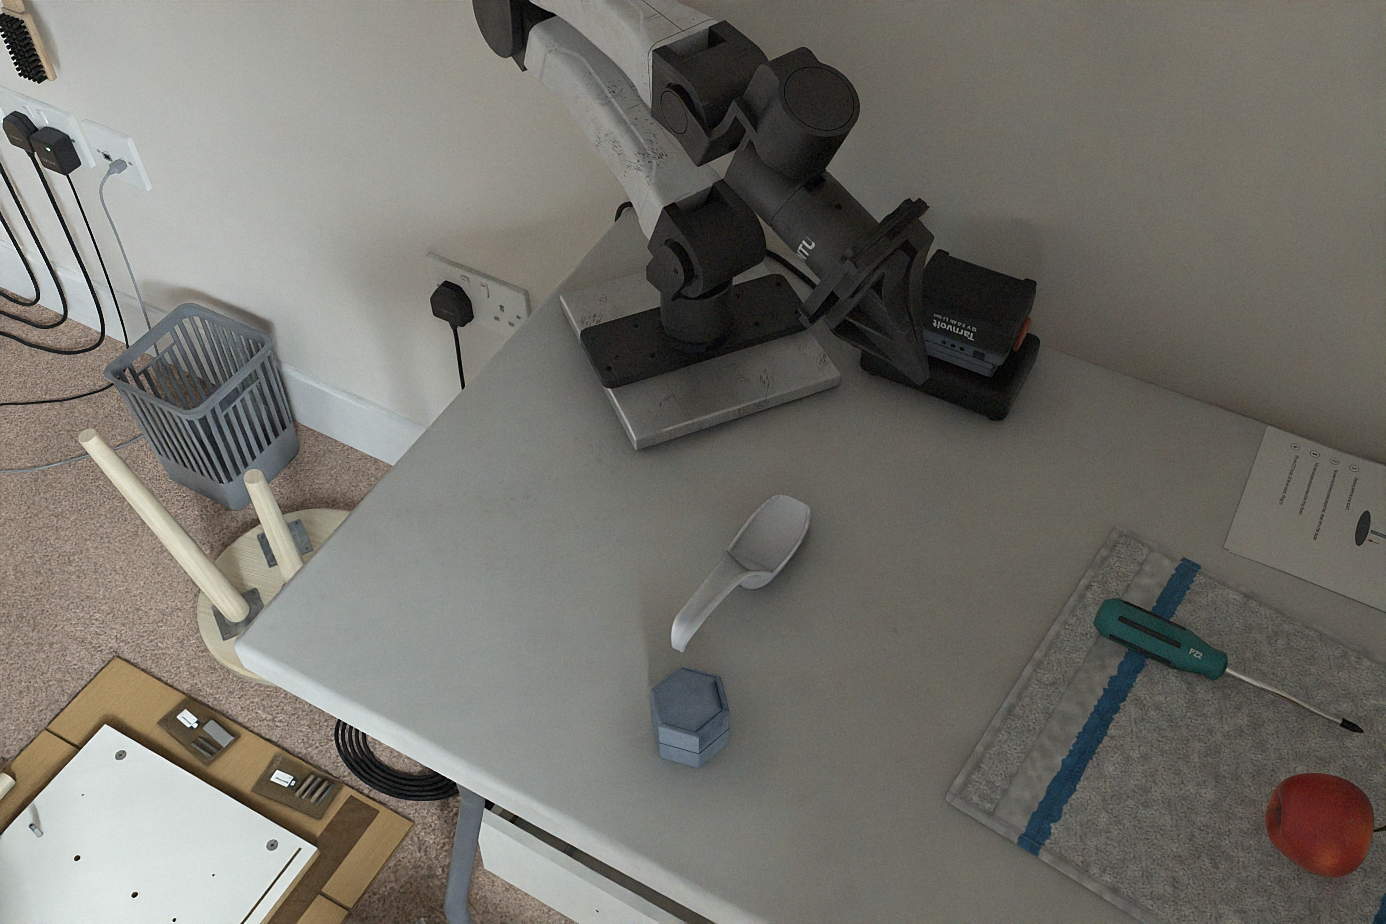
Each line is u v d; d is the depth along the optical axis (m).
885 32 1.033
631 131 1.008
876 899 0.808
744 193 0.884
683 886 0.816
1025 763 0.866
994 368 1.053
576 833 0.842
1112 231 1.059
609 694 0.904
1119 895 0.806
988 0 0.970
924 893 0.811
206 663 1.746
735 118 0.858
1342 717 0.889
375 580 0.967
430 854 1.569
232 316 1.927
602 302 1.141
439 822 1.597
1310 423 1.095
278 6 1.379
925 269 1.051
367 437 1.953
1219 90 0.930
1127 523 1.005
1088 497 1.022
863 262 0.829
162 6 1.480
